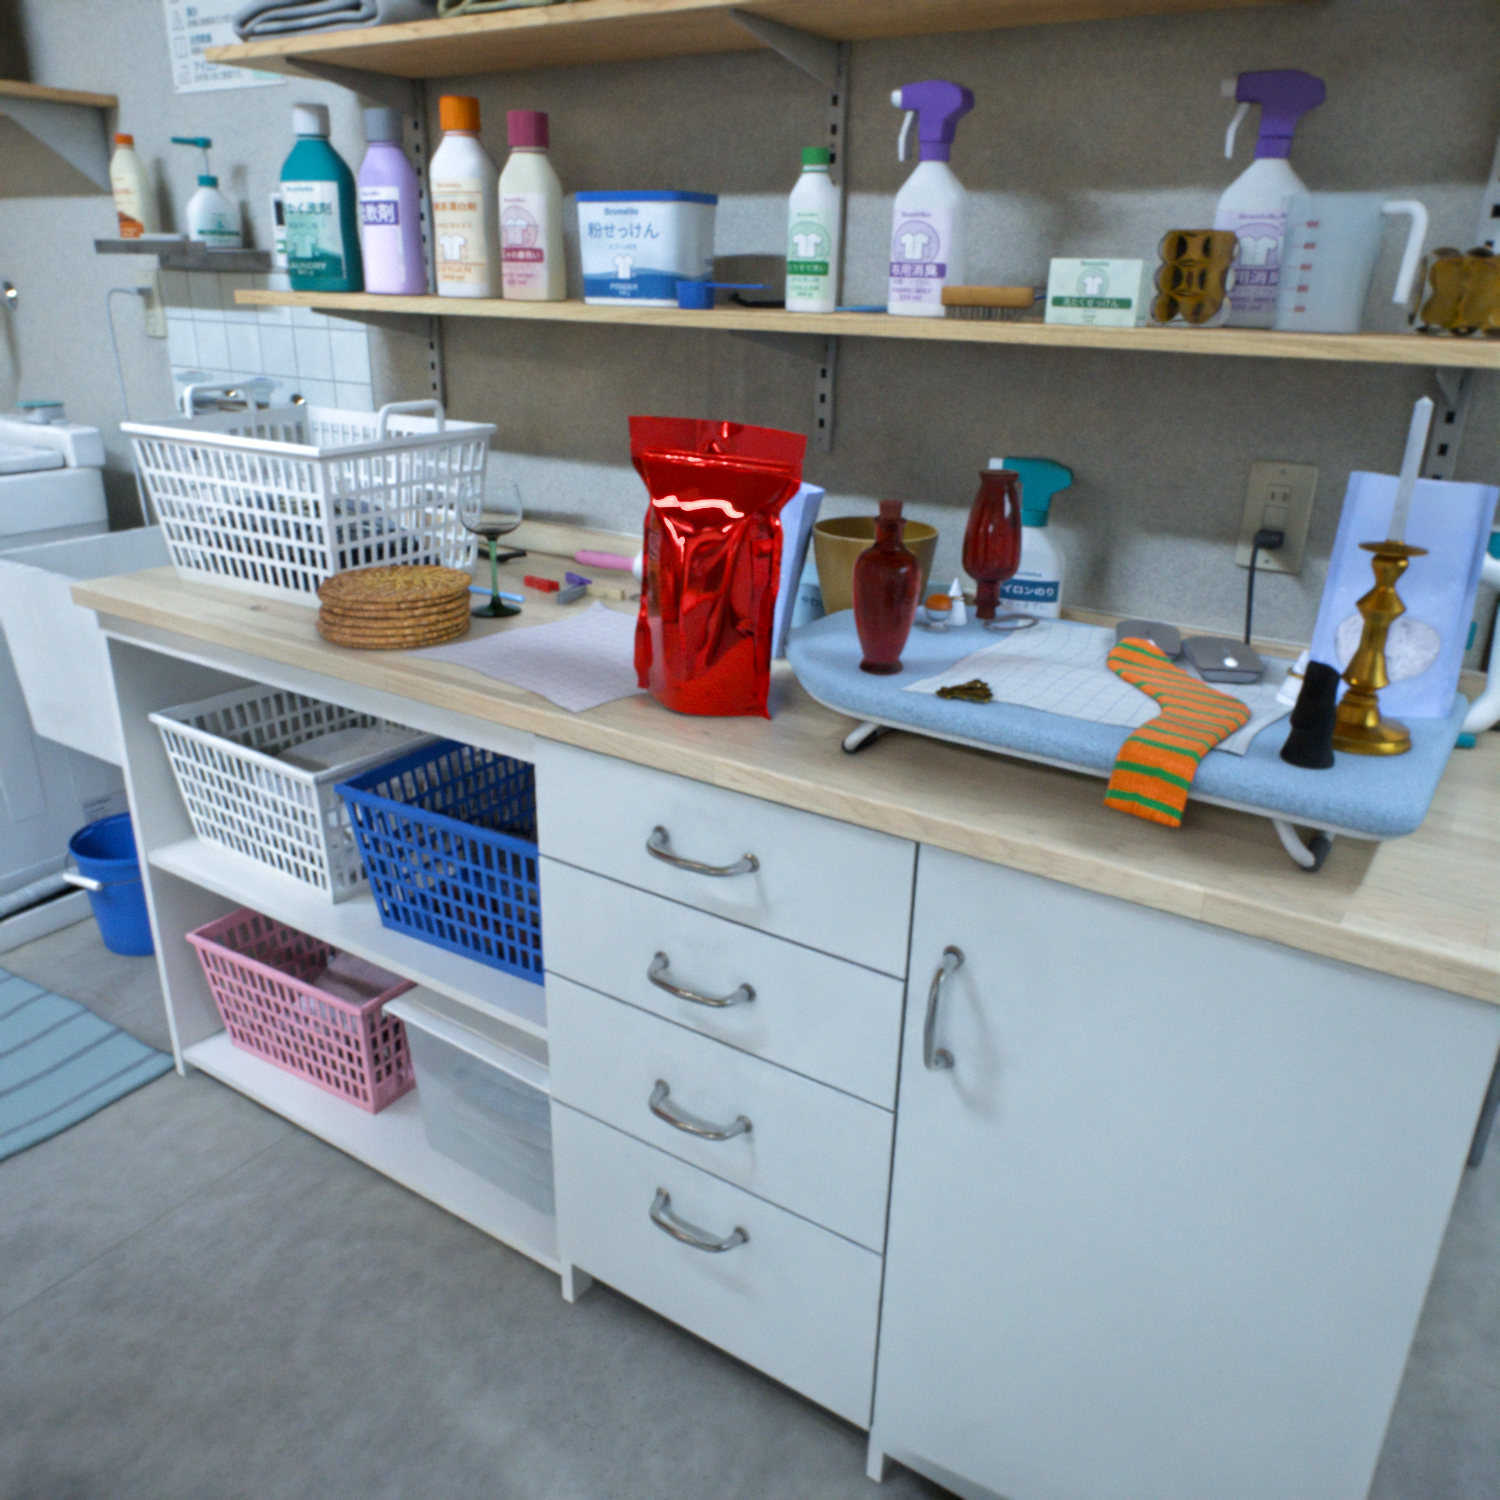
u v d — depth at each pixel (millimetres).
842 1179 1259
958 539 1590
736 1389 1506
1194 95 1292
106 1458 1402
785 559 1432
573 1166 1505
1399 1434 1467
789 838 1164
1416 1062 899
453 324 1961
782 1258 1345
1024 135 1398
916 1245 1228
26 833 2434
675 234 1470
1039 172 1401
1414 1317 959
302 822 1725
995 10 1275
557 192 1577
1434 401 1255
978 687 1090
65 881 2486
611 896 1324
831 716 1284
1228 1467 1099
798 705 1314
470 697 1336
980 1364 1228
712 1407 1482
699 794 1210
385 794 1896
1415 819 883
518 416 1943
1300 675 1069
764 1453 1426
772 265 1621
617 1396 1494
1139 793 963
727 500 1202
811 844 1152
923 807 1069
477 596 1717
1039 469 1404
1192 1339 1079
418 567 1603
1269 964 939
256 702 1997
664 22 1375
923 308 1340
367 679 1426
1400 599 961
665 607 1244
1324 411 1313
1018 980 1068
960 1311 1222
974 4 1249
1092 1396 1161
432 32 1493
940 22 1341
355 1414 1463
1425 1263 941
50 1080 2033
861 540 1362
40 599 2057
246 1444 1423
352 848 1820
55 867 2498
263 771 1730
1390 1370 984
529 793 1949
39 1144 1895
